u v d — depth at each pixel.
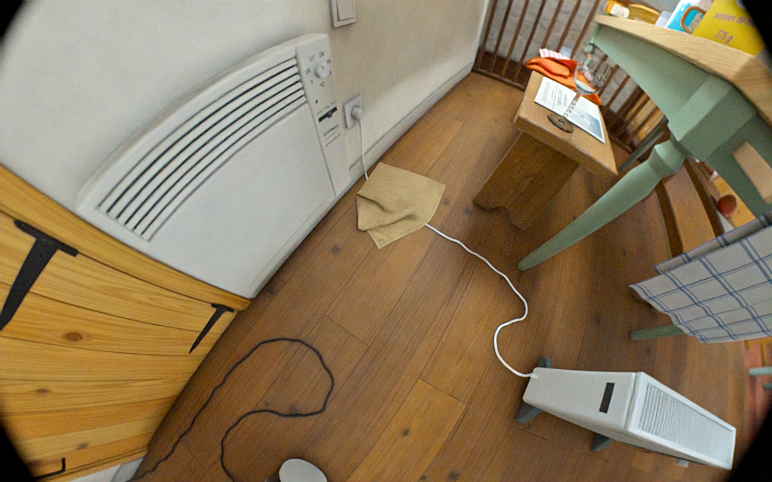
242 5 0.204
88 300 0.178
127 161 0.155
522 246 0.719
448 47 0.918
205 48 0.206
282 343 0.564
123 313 0.247
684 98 0.144
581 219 0.398
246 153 0.314
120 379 0.246
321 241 0.728
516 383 0.499
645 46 0.240
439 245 0.722
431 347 0.565
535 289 0.639
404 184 0.850
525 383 0.496
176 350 0.398
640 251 0.696
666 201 0.594
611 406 0.194
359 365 0.542
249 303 0.611
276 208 0.448
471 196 0.827
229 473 0.347
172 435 0.371
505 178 0.639
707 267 0.146
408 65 0.719
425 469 0.393
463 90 1.295
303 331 0.584
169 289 0.344
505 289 0.644
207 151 0.254
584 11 1.026
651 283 0.257
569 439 0.384
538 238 0.735
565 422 0.415
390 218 0.750
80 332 0.165
